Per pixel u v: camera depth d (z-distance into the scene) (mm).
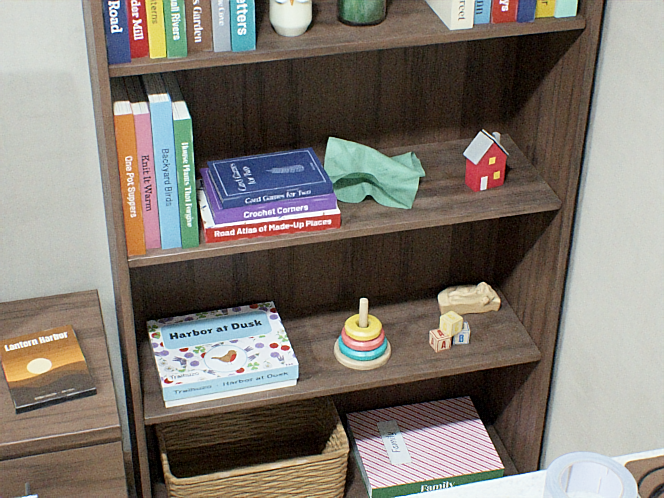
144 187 1939
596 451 2226
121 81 1947
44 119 2111
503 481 1567
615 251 2039
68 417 1976
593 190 2091
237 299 2400
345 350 2288
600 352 2151
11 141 2117
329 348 2336
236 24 1811
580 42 1981
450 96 2268
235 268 2358
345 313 2431
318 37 1881
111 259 2206
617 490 1512
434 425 2589
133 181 1912
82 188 2203
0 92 2063
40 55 2045
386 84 2220
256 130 2204
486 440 2551
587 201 2120
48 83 2076
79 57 2065
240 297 2399
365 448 2529
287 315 2424
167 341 2268
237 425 2544
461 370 2297
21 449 1937
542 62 2140
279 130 2216
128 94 1930
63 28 2030
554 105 2115
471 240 2467
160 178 1930
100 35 1739
